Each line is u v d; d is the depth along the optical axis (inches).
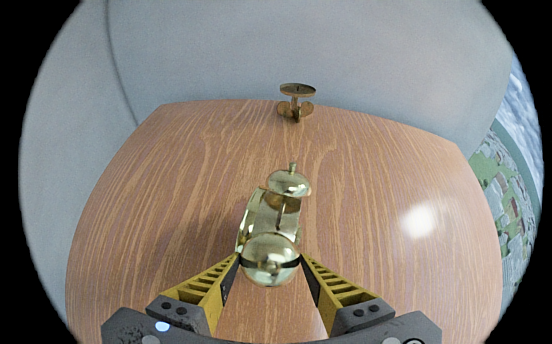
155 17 12.11
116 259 6.98
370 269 8.46
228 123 17.69
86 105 12.75
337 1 12.19
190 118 18.57
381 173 13.85
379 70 18.99
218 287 2.56
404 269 8.11
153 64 19.14
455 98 17.10
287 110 17.98
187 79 22.53
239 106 20.37
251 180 12.73
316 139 16.38
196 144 15.28
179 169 13.09
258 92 24.74
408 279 7.57
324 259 9.07
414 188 12.82
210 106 20.52
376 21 13.09
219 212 10.82
